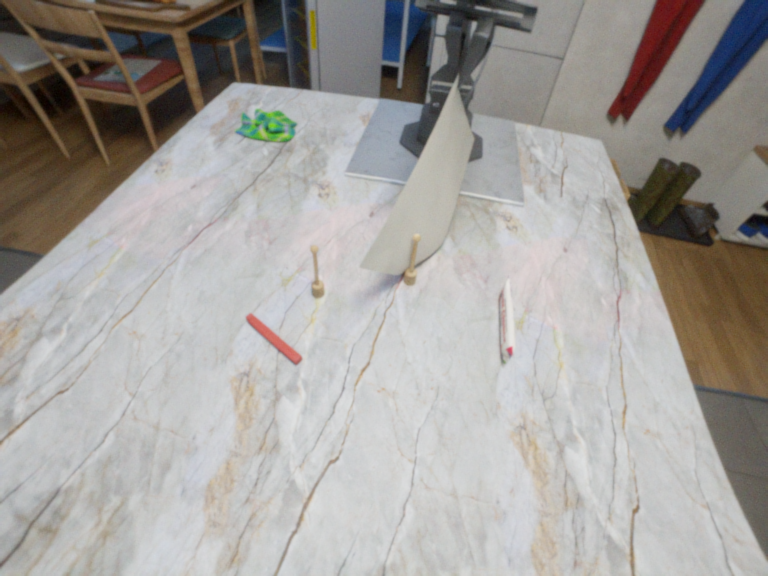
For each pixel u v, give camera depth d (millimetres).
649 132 1926
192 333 554
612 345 603
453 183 645
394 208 505
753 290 1783
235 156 859
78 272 607
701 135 1878
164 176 794
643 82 1704
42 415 454
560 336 607
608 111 1858
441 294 644
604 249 755
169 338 545
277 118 983
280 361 540
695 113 1756
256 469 441
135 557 371
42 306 557
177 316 571
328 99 1078
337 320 594
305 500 424
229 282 623
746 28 1439
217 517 402
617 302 664
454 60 471
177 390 495
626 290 686
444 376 547
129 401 477
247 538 392
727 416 1324
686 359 1479
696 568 406
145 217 707
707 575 403
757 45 1487
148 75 1792
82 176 1930
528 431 501
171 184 778
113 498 403
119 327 547
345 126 980
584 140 1057
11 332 524
